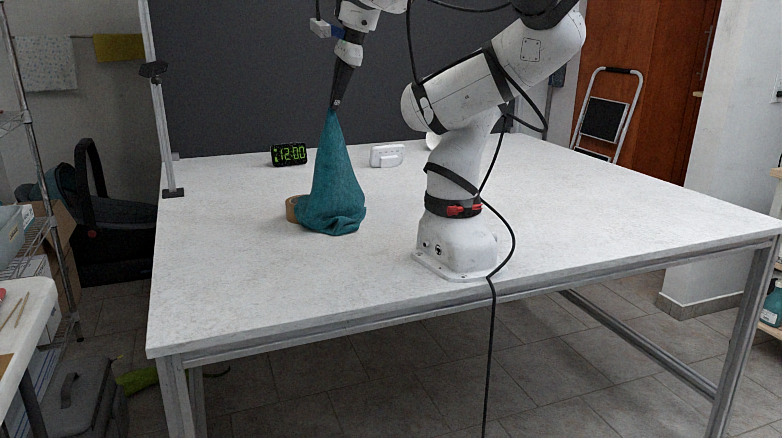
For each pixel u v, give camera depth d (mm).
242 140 2010
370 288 1022
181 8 1790
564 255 1170
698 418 1791
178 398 893
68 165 2686
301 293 1002
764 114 2126
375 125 2187
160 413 1801
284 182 1677
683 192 1603
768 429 1745
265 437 1701
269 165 1869
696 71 3360
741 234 1292
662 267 1238
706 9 3222
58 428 1351
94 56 2702
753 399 1883
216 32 1854
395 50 2112
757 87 2061
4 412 801
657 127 3410
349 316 951
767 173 2255
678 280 2355
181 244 1215
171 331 878
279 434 1714
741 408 1839
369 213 1415
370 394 1898
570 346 2186
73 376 1490
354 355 2117
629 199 1537
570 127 3922
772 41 2007
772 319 2026
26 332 946
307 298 984
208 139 1964
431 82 979
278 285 1032
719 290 2411
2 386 811
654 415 1804
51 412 1405
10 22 2533
